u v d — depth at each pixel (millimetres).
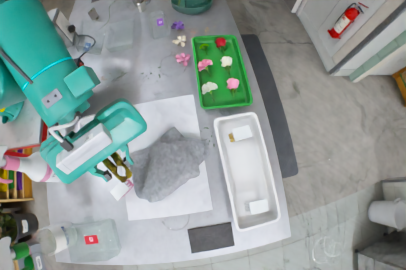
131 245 424
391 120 1469
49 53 185
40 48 174
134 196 455
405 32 820
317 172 1347
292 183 1330
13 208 1158
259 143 477
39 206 1264
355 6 935
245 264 1183
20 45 155
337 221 1240
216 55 556
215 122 473
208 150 486
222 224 436
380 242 1040
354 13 975
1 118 538
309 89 1532
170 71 544
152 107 514
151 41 576
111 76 543
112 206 449
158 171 429
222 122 494
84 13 633
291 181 1334
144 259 415
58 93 202
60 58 201
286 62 1600
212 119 506
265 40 1664
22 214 1107
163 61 554
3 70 163
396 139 1414
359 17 1000
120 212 445
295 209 1280
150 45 571
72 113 234
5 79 168
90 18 621
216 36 551
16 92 205
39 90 188
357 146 1398
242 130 442
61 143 198
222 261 1194
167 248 424
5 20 134
